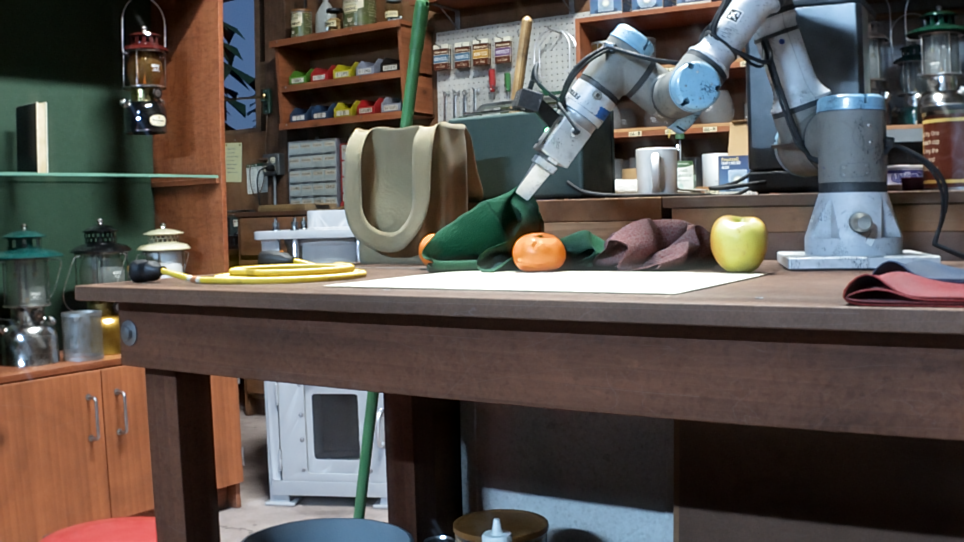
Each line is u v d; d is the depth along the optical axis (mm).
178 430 1288
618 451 1804
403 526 1755
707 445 1575
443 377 1004
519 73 2135
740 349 838
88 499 2517
